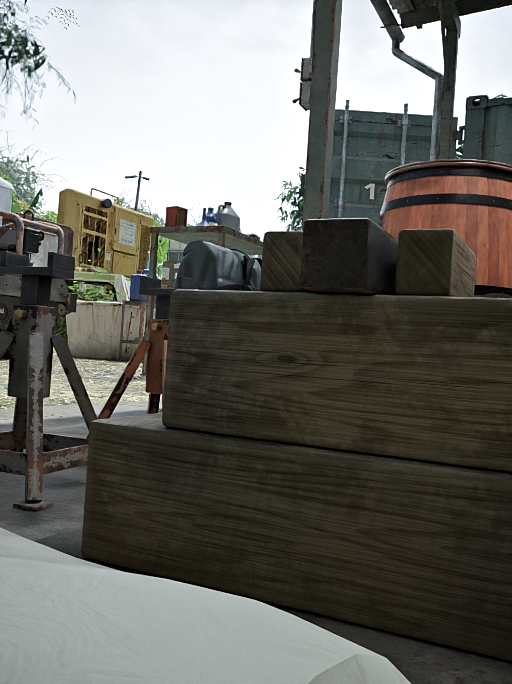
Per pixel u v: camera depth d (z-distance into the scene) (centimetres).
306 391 49.9
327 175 260.5
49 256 81.1
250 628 18.6
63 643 15.8
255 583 50.6
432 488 45.3
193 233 363.2
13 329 83.0
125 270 1305.7
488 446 44.3
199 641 17.0
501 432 44.0
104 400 208.3
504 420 43.9
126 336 592.9
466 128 568.8
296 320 50.4
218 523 52.1
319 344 49.5
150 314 369.7
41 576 20.2
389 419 47.2
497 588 43.3
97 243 1311.5
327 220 47.0
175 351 54.8
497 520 43.4
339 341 48.9
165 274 1136.0
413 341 46.6
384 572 46.4
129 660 15.5
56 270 81.6
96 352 584.9
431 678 40.3
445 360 45.7
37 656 15.2
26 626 16.5
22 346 82.5
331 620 48.0
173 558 53.7
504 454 43.9
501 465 44.0
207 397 53.4
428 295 47.9
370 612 46.8
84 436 127.9
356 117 577.1
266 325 51.4
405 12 506.1
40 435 76.2
